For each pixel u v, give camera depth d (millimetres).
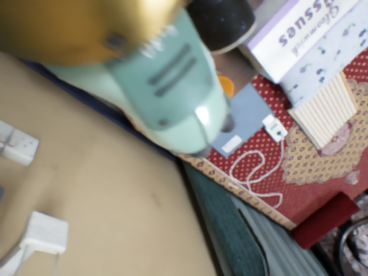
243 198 1369
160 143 102
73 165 718
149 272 631
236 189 1288
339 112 1178
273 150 1194
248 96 940
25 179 542
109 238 615
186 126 94
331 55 804
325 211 1666
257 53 405
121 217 713
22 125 664
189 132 98
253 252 969
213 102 99
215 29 340
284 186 1413
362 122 1299
